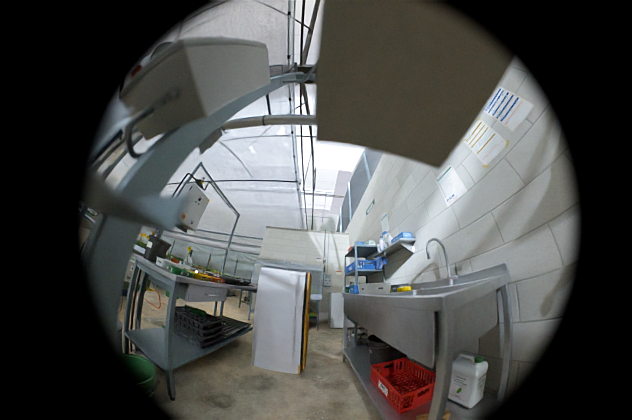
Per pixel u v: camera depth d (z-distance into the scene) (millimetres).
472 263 557
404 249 1372
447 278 684
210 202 3113
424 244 1061
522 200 265
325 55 73
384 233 1678
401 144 159
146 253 458
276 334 1001
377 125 140
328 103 121
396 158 1613
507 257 335
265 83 314
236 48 124
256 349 891
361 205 3182
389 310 528
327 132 156
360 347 1181
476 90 60
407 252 1309
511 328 185
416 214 1215
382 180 2073
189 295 526
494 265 398
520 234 276
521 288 221
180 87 89
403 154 173
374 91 103
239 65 167
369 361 848
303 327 1070
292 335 1015
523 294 201
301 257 3772
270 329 1017
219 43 82
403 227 1437
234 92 204
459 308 281
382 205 2046
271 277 1268
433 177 966
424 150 159
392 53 63
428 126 125
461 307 282
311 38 787
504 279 292
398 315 453
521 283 228
